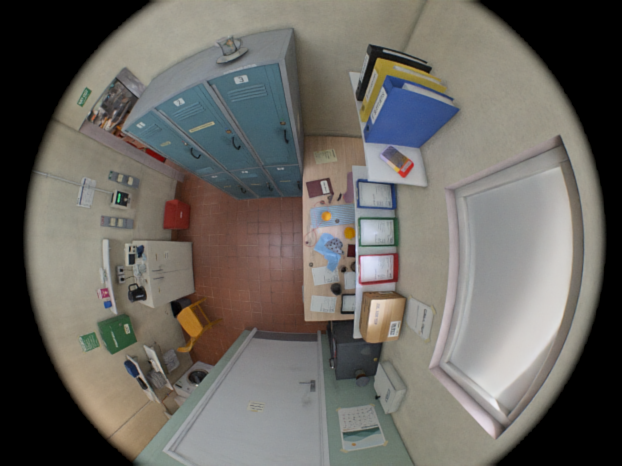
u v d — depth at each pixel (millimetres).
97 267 630
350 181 1358
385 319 763
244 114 579
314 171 1367
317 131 1330
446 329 474
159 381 882
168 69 321
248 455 285
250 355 1427
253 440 418
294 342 1784
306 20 279
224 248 2083
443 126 408
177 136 590
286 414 702
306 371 1241
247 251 2081
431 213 594
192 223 2096
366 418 608
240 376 1062
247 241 2087
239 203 2105
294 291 2066
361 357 997
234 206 2103
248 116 599
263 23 267
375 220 935
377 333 761
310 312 1325
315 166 1369
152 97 309
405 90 289
